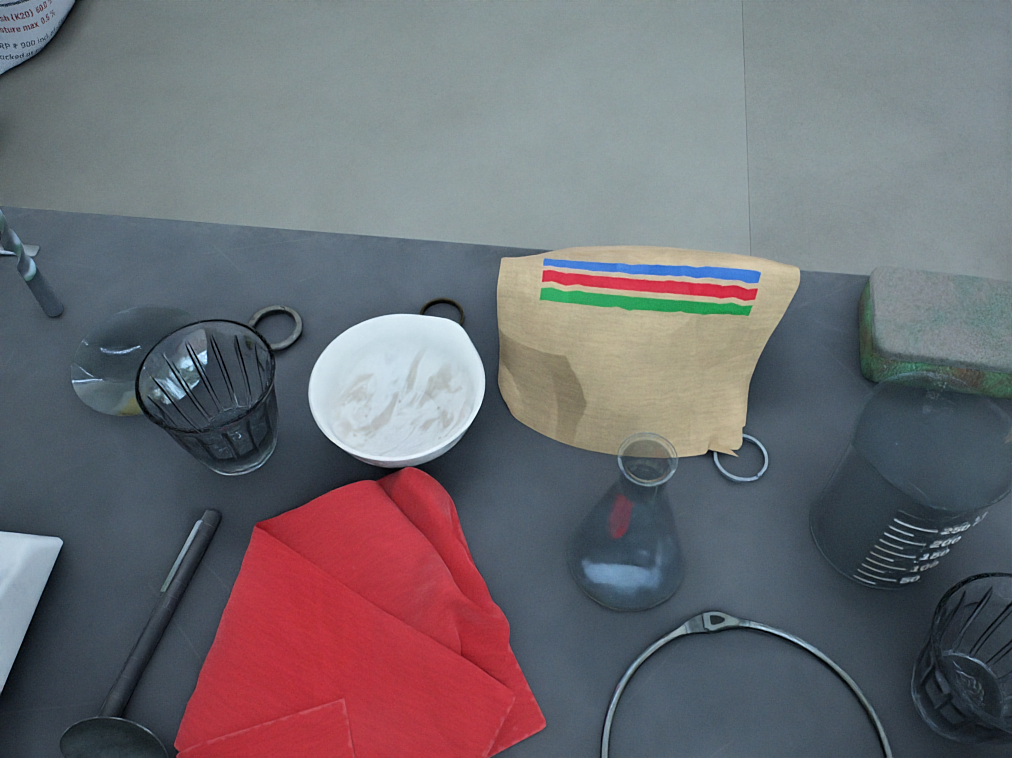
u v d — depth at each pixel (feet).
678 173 6.182
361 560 1.584
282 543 1.586
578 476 1.717
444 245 2.034
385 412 1.786
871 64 6.786
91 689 1.509
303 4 7.238
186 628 1.564
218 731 1.437
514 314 1.653
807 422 1.778
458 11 7.173
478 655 1.513
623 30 7.028
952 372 1.758
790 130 6.404
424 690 1.454
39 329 1.915
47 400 1.818
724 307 1.658
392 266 2.002
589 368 1.670
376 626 1.516
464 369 1.761
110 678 1.519
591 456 1.740
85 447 1.759
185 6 7.235
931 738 1.457
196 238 2.051
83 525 1.670
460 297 1.953
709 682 1.508
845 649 1.536
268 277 1.987
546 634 1.553
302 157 6.293
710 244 5.833
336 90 6.672
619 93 6.631
